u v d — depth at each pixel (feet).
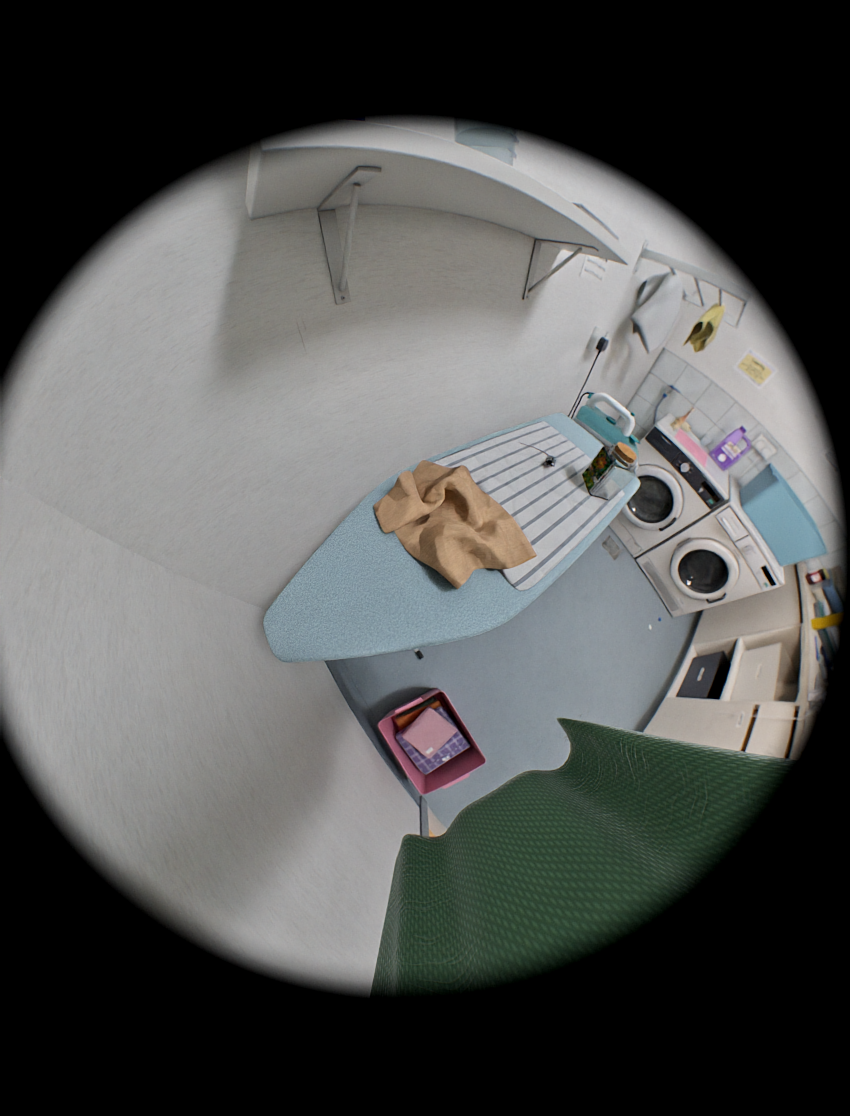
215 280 0.310
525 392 1.771
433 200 0.258
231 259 0.279
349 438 1.370
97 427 0.370
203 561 1.362
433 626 1.126
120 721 0.393
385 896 0.637
